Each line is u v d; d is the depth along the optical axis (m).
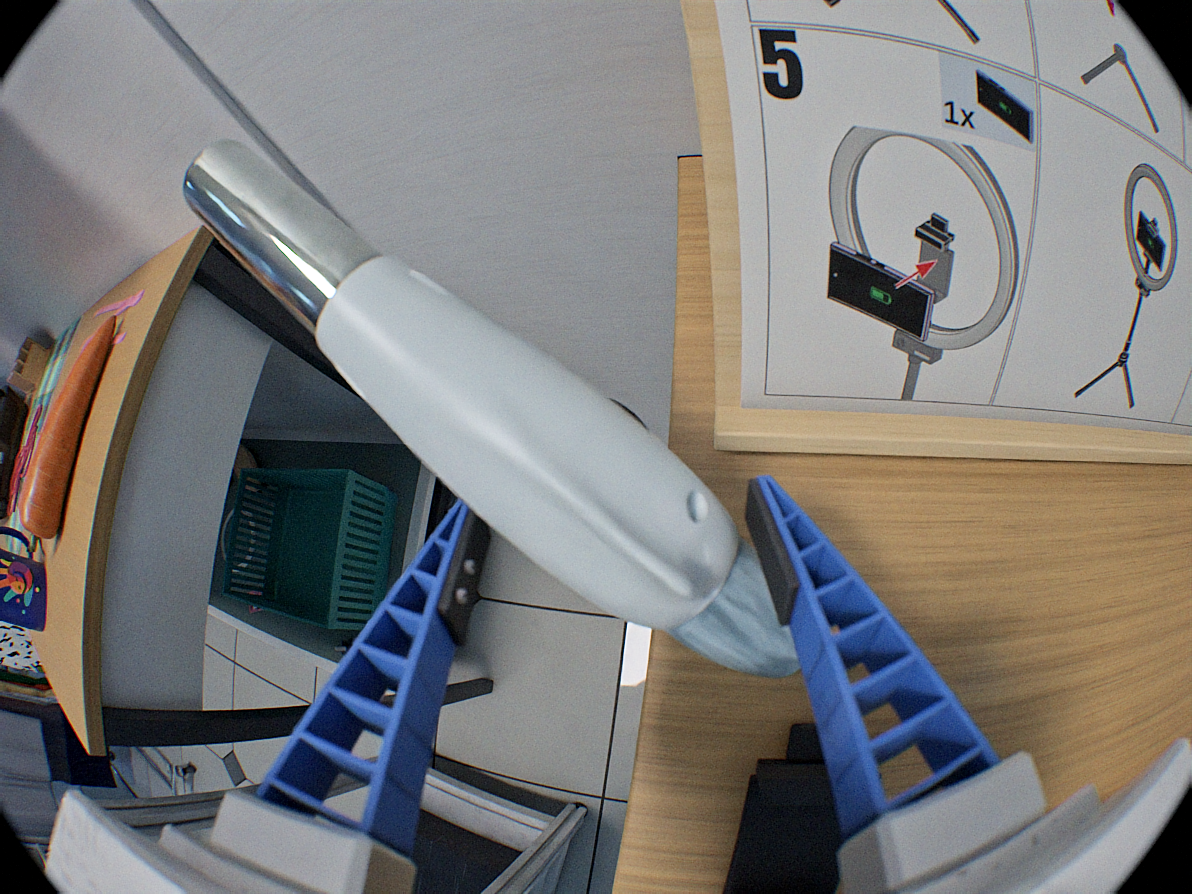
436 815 0.748
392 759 0.054
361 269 0.081
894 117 0.099
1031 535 0.146
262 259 0.080
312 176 0.290
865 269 0.135
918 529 0.164
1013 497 0.154
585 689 0.917
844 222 0.127
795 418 0.175
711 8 0.094
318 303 0.081
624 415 0.094
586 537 0.083
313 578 0.800
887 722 0.143
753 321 0.159
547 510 0.083
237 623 0.823
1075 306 0.109
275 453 0.933
